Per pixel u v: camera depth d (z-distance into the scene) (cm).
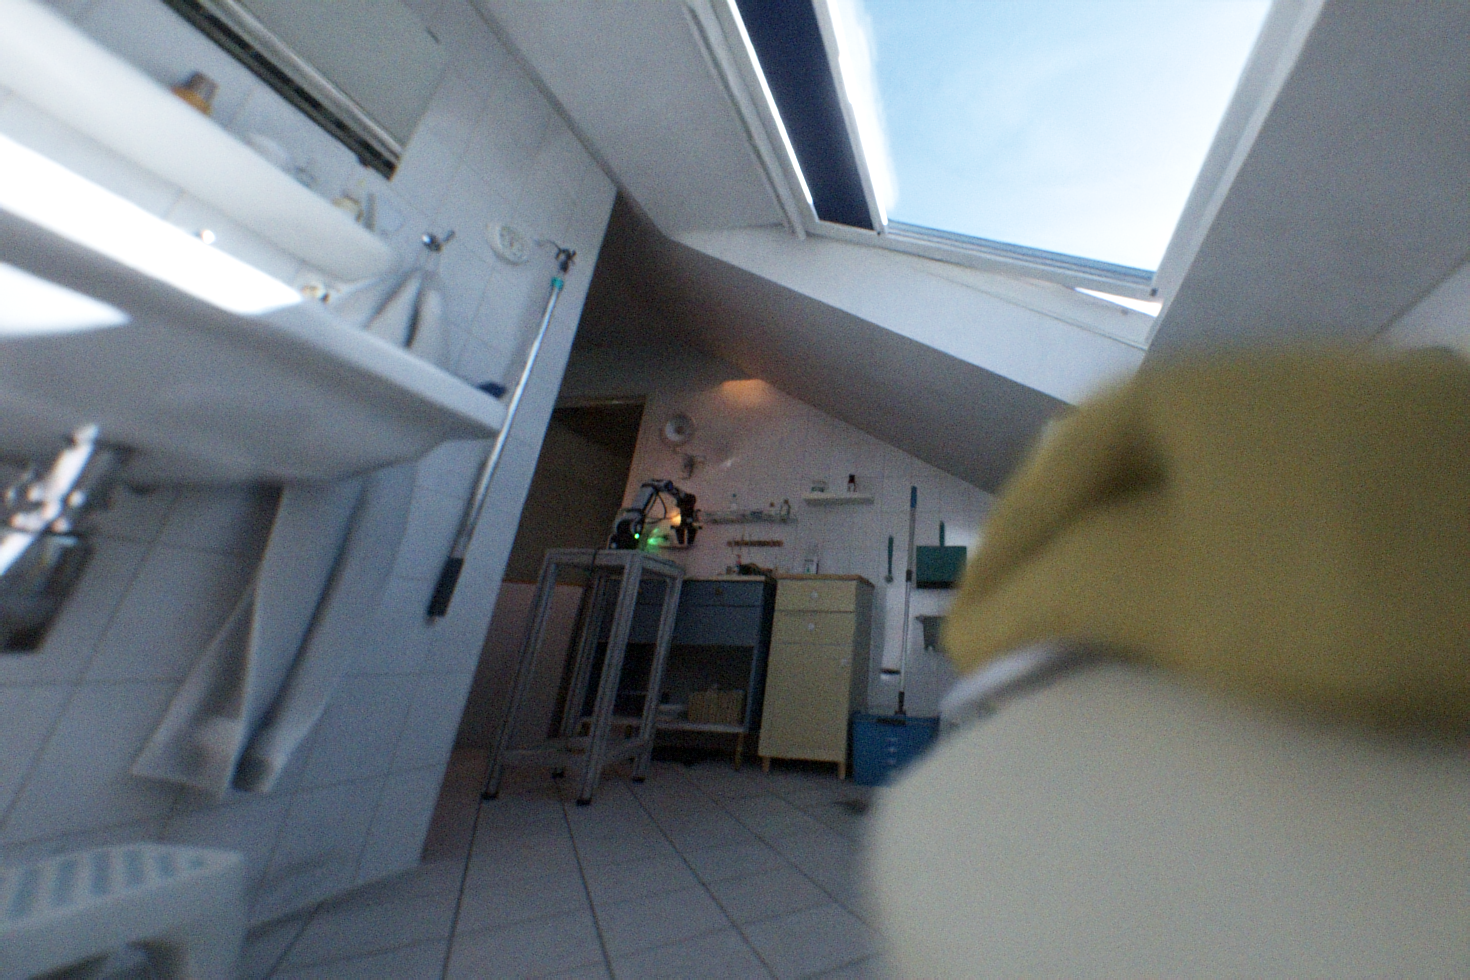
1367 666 8.7
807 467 286.0
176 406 53.7
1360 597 8.7
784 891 105.4
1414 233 64.0
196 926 58.7
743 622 222.2
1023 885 10.5
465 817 141.9
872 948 86.2
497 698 242.9
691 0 109.1
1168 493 16.4
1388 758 9.4
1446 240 62.8
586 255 162.9
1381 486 8.8
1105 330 147.8
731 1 115.0
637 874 110.7
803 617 223.2
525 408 140.2
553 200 150.8
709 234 190.0
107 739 72.9
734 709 219.8
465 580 123.2
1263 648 9.8
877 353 184.4
